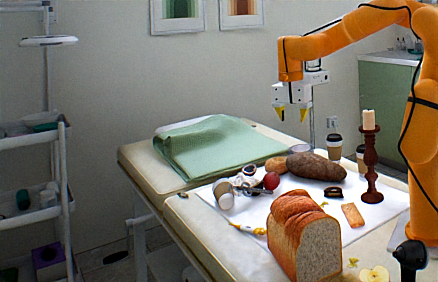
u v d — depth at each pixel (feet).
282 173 4.936
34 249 5.921
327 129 10.425
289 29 9.772
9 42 6.293
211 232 3.718
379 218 3.842
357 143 11.095
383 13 3.519
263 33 9.298
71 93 6.824
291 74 3.853
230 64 8.738
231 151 5.637
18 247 6.208
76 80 6.879
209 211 4.112
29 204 5.584
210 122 6.290
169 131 6.103
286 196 3.401
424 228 3.377
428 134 3.143
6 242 6.104
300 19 9.996
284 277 3.052
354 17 3.622
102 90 7.132
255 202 4.256
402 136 3.207
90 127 6.988
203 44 8.363
